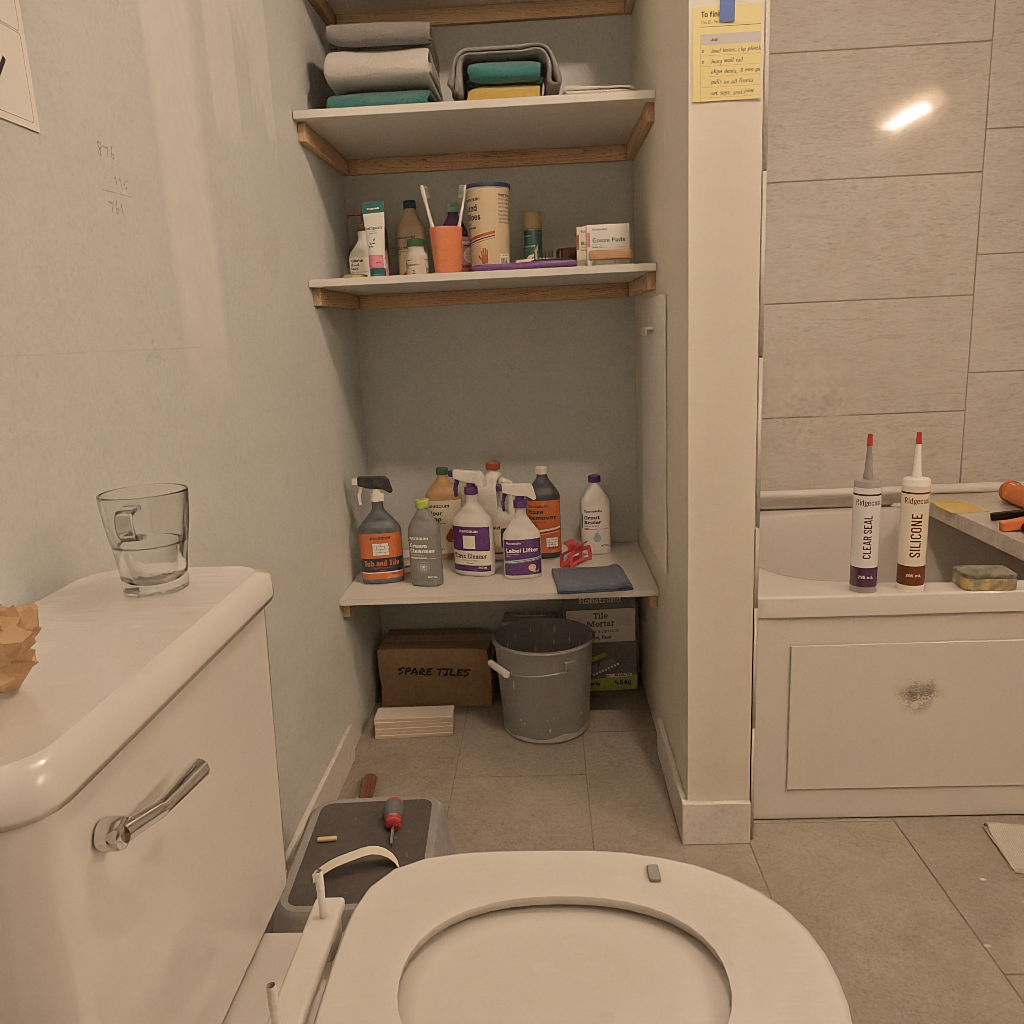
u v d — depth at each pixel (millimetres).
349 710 2014
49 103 859
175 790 574
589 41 2063
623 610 2264
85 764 501
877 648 1591
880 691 1610
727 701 1560
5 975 487
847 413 2232
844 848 1584
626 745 2011
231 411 1327
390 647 2254
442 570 2017
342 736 1933
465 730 2124
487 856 885
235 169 1383
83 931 512
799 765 1651
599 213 2151
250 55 1477
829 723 1629
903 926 1376
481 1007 712
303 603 1673
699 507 1480
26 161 817
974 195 2102
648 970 744
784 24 2031
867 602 1569
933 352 2190
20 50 811
